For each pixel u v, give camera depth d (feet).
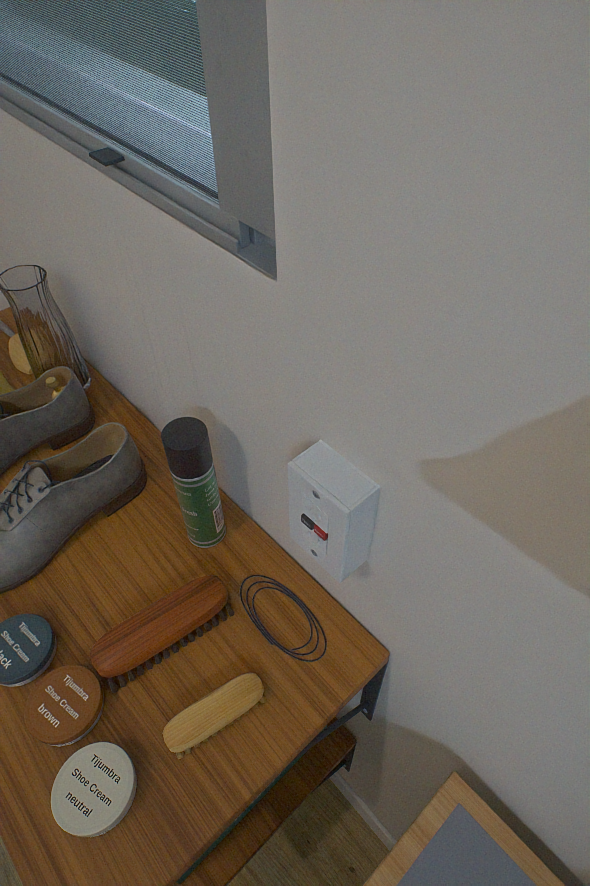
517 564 1.318
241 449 2.227
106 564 2.390
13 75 2.113
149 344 2.387
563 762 1.627
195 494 2.153
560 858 1.974
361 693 2.684
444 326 1.106
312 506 1.667
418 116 0.919
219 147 1.382
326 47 0.982
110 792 1.777
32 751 1.924
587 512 1.081
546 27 0.725
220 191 1.474
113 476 2.453
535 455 1.104
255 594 2.291
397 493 1.544
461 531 1.415
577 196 0.800
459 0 0.786
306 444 1.794
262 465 2.151
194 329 1.975
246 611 2.241
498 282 0.965
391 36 0.885
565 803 1.744
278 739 1.943
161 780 1.865
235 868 2.774
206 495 2.184
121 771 1.814
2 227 3.158
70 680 2.001
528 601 1.360
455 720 2.036
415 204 1.010
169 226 1.726
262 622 2.218
